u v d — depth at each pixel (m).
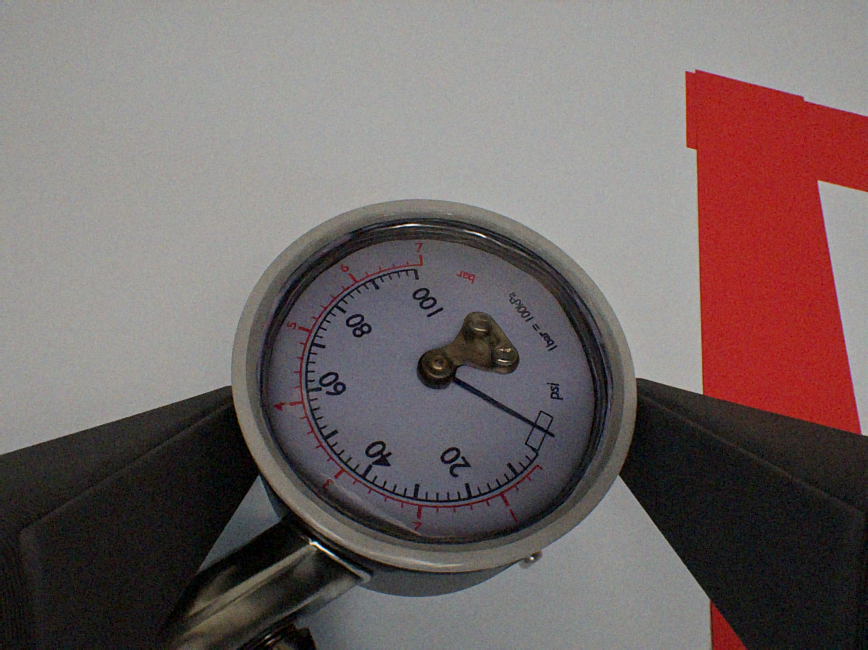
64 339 0.108
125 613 0.054
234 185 0.131
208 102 0.143
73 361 0.106
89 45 0.146
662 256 0.138
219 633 0.070
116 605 0.053
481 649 0.093
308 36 0.160
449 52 0.165
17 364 0.105
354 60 0.158
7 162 0.126
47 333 0.108
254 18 0.160
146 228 0.122
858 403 0.125
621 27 0.182
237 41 0.155
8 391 0.102
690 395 0.081
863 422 0.123
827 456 0.053
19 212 0.120
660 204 0.147
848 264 0.145
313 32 0.161
